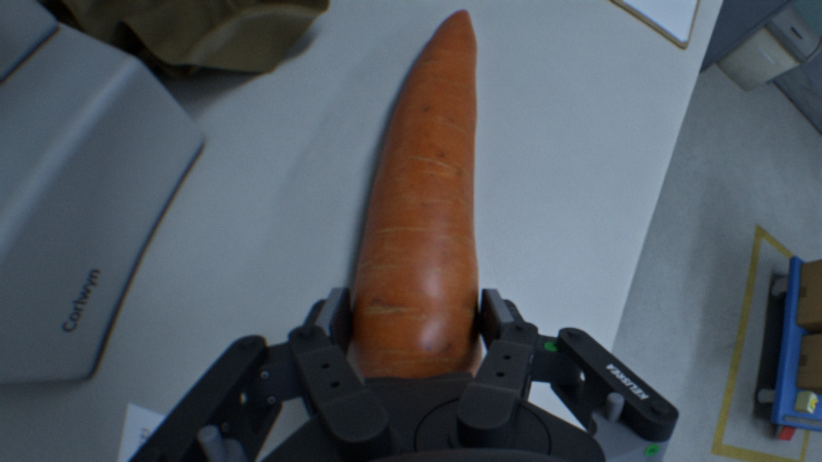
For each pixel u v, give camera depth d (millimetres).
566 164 229
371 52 155
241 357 64
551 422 88
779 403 1341
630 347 1186
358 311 118
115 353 72
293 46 125
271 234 127
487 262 196
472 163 161
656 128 276
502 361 95
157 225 87
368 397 63
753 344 1527
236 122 111
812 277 1426
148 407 81
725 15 1167
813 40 1343
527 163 213
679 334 1305
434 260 131
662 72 288
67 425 53
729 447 1398
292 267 134
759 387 1503
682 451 1266
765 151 1751
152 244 85
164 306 90
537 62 220
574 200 230
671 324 1289
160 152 72
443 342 129
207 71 95
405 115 135
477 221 194
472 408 72
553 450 79
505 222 203
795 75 1830
